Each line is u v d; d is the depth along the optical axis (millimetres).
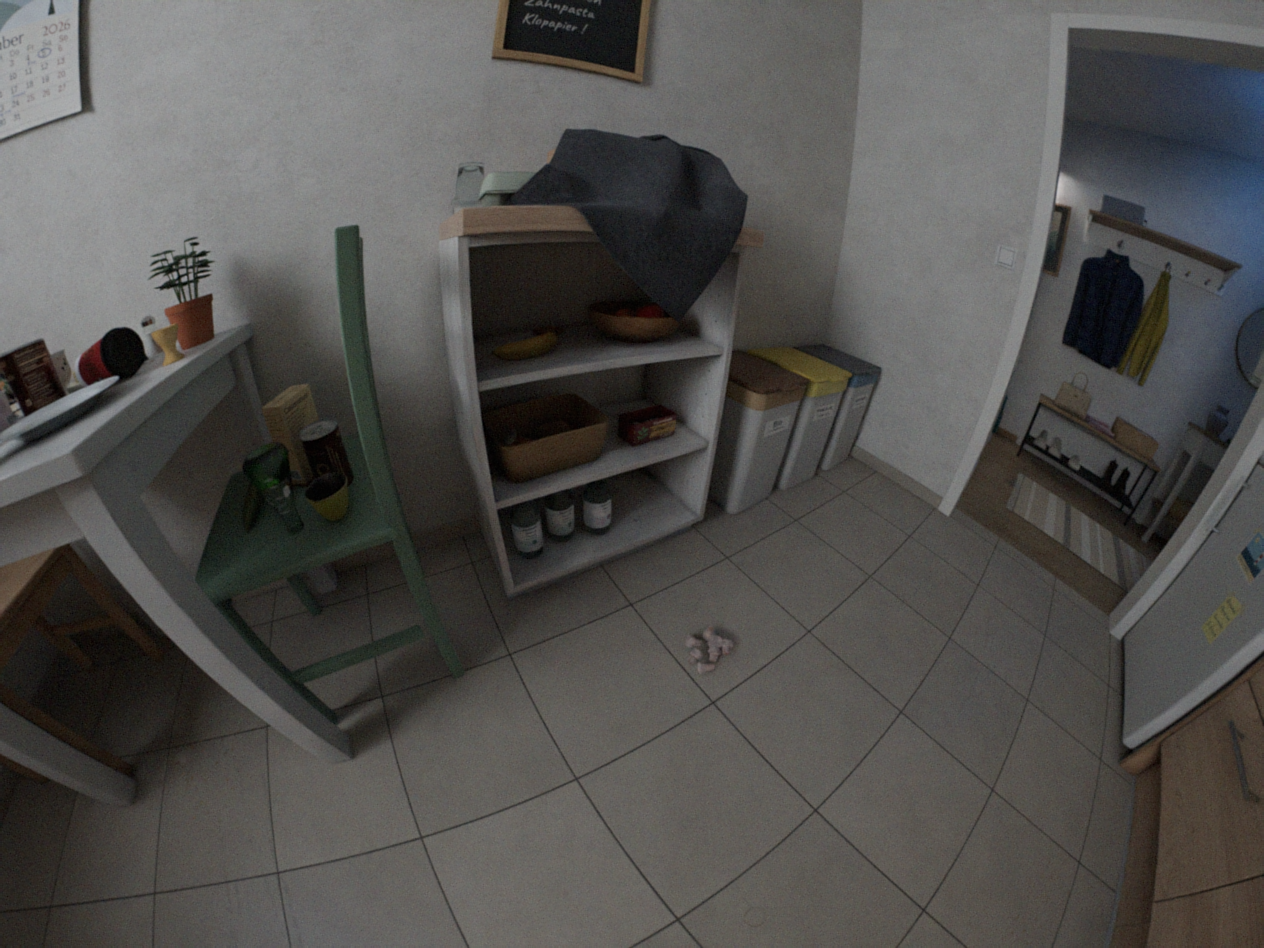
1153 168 722
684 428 1096
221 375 437
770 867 425
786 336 1560
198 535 574
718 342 921
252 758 386
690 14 653
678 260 644
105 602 300
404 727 587
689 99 825
